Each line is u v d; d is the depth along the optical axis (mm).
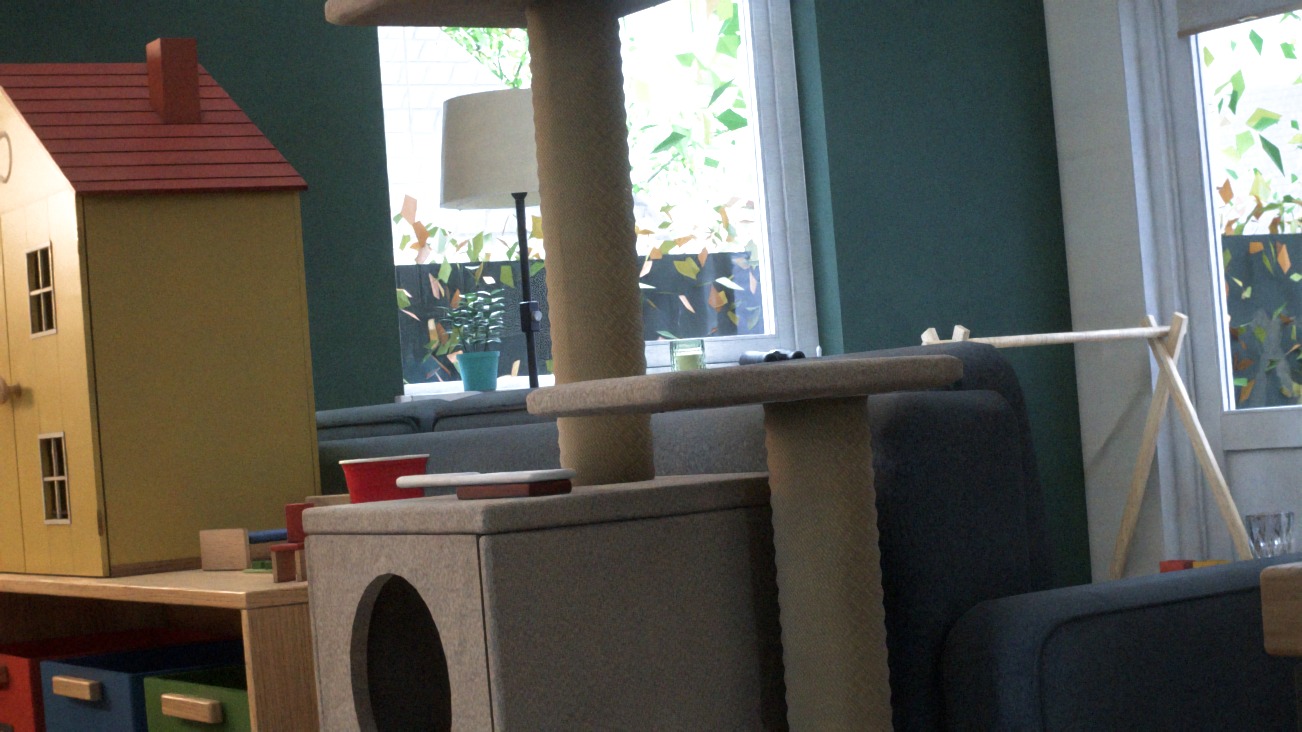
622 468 2182
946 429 2091
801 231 6533
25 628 3377
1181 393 6385
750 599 2008
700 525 1986
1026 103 6845
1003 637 1993
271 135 5604
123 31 5421
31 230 2966
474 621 1903
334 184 5684
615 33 2212
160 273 2874
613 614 1937
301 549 2445
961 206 6694
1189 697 2041
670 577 1967
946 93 6689
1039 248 6838
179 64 3039
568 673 1912
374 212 5736
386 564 2030
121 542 2828
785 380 1855
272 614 2359
